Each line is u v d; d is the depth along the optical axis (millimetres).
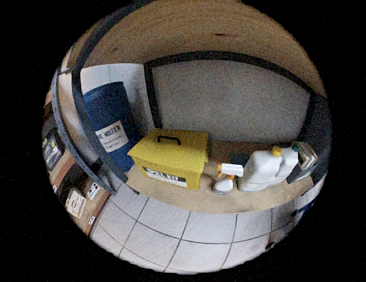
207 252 123
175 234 260
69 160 150
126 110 566
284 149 251
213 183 407
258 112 527
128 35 105
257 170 235
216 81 511
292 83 263
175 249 156
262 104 484
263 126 565
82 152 455
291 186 206
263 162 233
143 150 375
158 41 212
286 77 247
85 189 283
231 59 349
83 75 302
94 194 285
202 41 241
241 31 103
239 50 269
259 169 229
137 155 347
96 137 249
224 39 194
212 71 479
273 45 85
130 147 633
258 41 118
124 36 100
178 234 261
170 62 447
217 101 587
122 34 85
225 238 197
